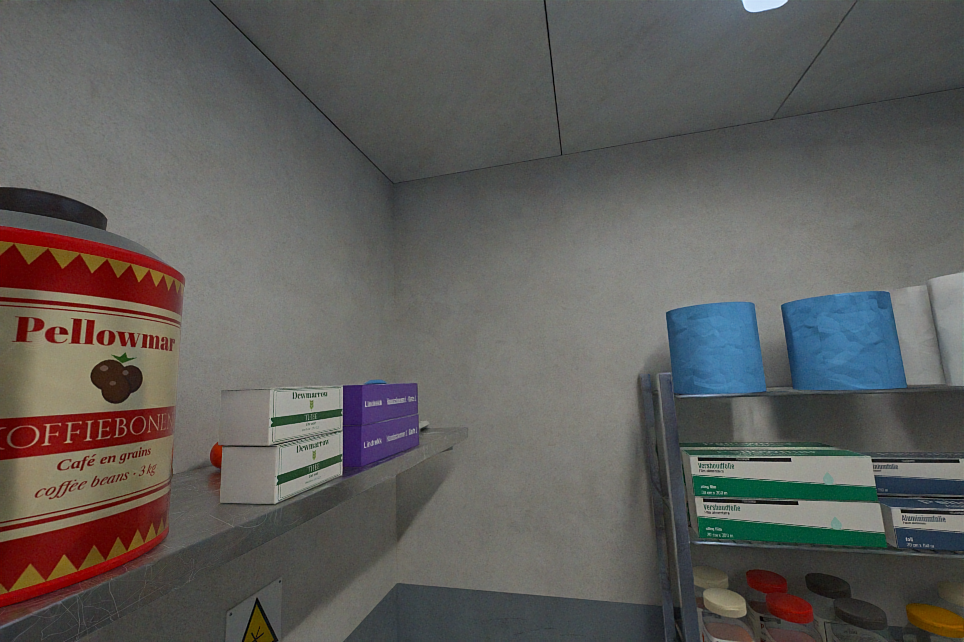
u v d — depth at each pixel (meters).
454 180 1.502
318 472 0.544
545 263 1.378
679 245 1.279
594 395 1.284
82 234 0.318
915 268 1.120
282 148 0.976
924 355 0.939
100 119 0.600
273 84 0.963
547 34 0.916
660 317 1.266
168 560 0.331
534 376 1.338
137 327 0.339
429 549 1.350
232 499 0.474
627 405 1.256
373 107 1.131
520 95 1.107
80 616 0.273
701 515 0.880
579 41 0.936
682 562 0.856
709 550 1.154
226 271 0.795
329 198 1.150
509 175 1.451
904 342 0.970
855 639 0.835
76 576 0.287
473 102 1.127
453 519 1.343
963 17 0.913
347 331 1.188
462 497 1.345
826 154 1.210
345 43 0.916
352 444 0.663
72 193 0.559
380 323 1.386
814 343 0.898
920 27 0.935
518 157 1.415
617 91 1.106
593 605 1.209
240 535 0.399
